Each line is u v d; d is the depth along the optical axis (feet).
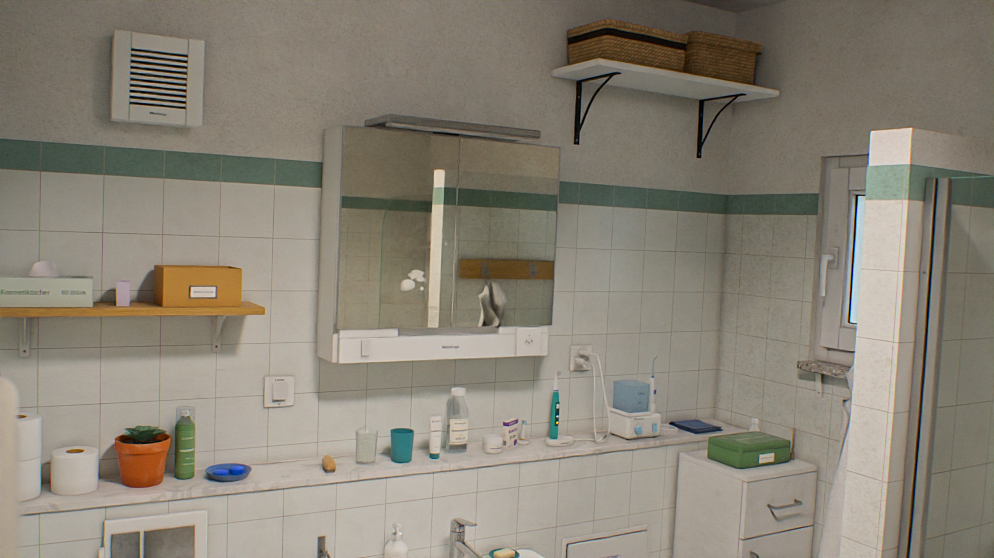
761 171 10.210
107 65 7.108
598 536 9.283
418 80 8.524
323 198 8.056
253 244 7.819
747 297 10.378
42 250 6.955
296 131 7.951
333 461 7.877
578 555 9.116
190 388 7.625
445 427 8.935
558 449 9.033
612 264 9.868
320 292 8.100
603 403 9.942
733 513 9.006
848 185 9.147
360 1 8.168
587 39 8.890
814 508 9.420
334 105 8.114
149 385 7.448
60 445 7.119
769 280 10.077
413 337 8.112
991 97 7.748
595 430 9.278
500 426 9.268
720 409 10.749
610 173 9.774
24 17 6.772
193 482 7.316
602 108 9.658
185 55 7.210
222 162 7.631
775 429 9.965
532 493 8.829
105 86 7.112
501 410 9.260
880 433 5.899
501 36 8.954
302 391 8.144
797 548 9.327
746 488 8.862
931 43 8.278
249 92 7.711
